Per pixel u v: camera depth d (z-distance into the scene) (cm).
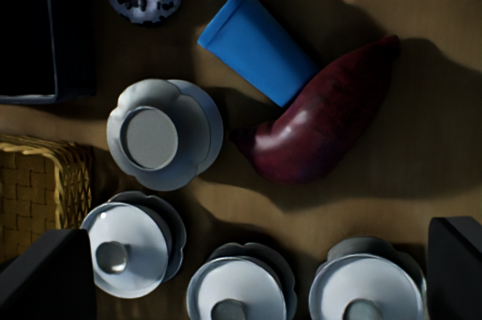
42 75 63.0
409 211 54.5
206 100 55.2
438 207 53.7
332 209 56.7
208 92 58.1
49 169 65.0
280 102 51.8
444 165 52.8
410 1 51.0
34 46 62.7
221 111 58.1
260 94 56.6
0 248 69.2
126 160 54.2
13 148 58.0
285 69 50.1
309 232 57.8
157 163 52.1
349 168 55.4
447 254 10.1
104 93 61.5
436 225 10.7
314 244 57.9
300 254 58.5
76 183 60.1
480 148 51.6
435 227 10.8
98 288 66.6
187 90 54.9
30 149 57.8
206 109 54.6
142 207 58.2
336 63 48.7
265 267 55.2
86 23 59.2
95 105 62.1
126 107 53.1
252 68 50.7
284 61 50.1
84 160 61.4
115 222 56.7
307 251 58.3
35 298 8.6
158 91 52.1
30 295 8.4
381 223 55.5
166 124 51.1
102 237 57.1
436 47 51.1
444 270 10.3
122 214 56.8
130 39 59.5
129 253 56.2
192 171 52.9
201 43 51.5
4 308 7.7
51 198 65.6
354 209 56.0
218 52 51.2
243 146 53.3
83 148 62.8
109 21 59.8
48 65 62.6
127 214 56.7
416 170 53.6
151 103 51.4
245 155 53.7
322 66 54.3
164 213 60.4
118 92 61.0
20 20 62.5
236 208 59.6
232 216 59.9
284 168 50.8
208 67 57.6
